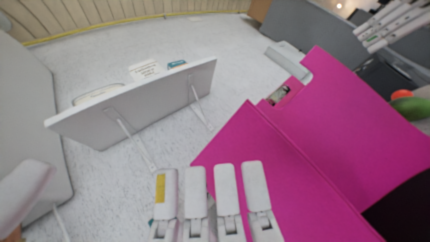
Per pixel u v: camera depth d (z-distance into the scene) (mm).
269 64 926
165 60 712
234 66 811
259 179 69
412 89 431
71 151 368
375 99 182
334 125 208
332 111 211
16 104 258
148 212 332
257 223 58
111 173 365
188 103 556
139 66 455
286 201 151
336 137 206
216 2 1323
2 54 284
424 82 435
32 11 531
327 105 215
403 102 202
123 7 837
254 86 737
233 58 865
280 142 140
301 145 228
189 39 900
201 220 64
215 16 1298
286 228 158
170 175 71
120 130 380
